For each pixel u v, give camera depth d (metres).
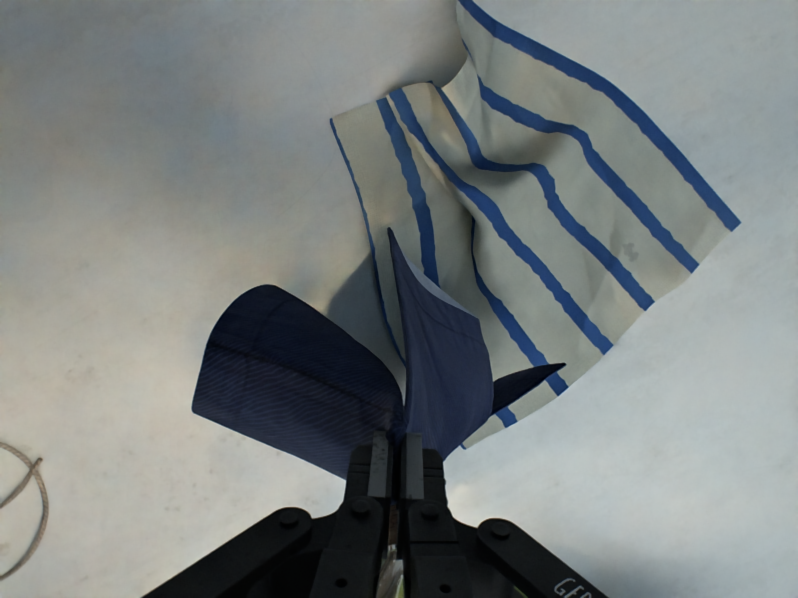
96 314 0.452
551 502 0.481
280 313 0.251
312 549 0.150
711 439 0.476
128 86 0.430
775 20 0.432
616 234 0.447
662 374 0.468
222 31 0.426
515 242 0.423
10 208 0.440
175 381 0.461
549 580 0.138
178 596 0.128
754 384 0.471
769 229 0.454
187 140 0.436
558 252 0.449
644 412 0.472
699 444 0.477
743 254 0.456
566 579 0.138
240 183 0.441
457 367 0.272
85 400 0.462
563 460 0.476
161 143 0.436
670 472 0.480
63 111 0.431
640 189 0.446
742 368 0.469
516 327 0.459
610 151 0.442
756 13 0.431
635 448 0.476
